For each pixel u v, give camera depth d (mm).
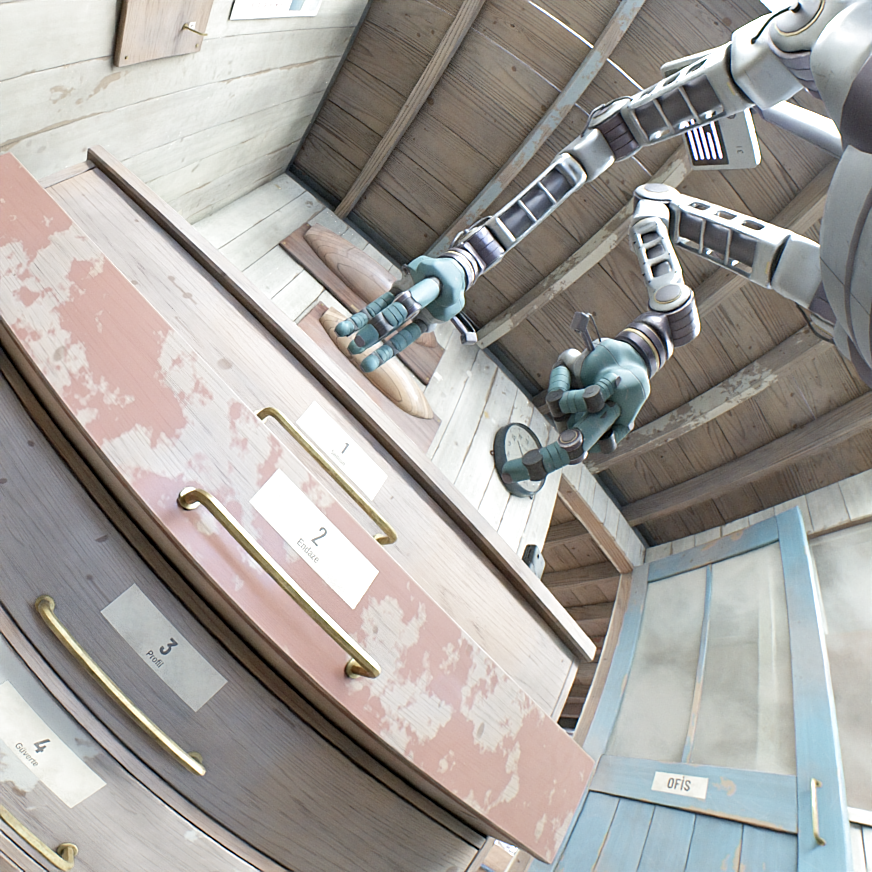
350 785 184
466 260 613
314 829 155
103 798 179
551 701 203
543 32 894
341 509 291
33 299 370
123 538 333
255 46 1015
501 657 257
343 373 460
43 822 156
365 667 187
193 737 224
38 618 277
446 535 357
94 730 221
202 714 238
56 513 337
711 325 661
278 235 1646
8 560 303
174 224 564
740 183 483
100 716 230
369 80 1499
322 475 393
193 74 937
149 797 183
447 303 570
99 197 595
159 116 973
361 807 165
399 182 1604
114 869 129
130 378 339
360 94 1561
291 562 261
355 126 1651
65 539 324
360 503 345
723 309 611
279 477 303
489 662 200
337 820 159
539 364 1343
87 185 607
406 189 1591
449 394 1294
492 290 1436
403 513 372
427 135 1414
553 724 141
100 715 230
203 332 484
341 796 177
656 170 743
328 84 1603
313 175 1950
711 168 447
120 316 375
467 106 1235
